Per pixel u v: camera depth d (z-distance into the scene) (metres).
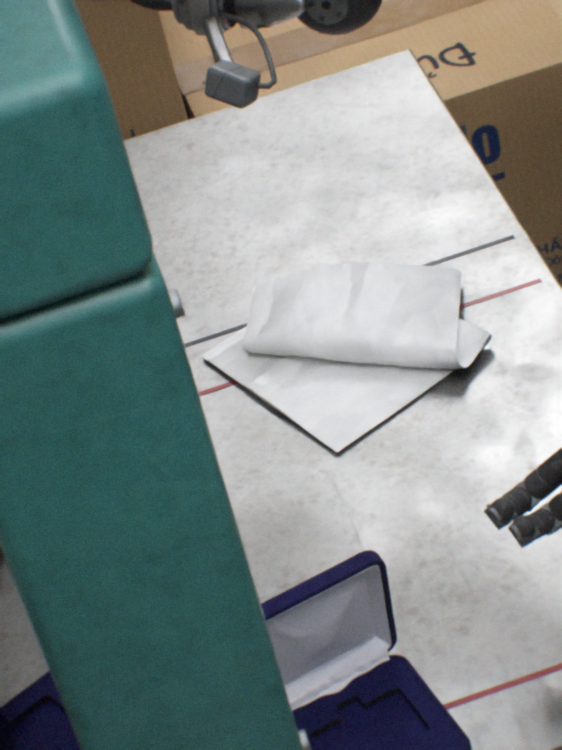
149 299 0.601
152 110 1.681
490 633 1.145
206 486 0.648
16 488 0.628
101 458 0.630
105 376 0.613
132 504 0.644
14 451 0.620
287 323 1.336
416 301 1.332
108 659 0.680
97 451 0.628
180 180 1.514
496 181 1.814
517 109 1.775
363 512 1.231
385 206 1.445
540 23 1.810
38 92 0.555
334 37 1.855
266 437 1.295
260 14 1.195
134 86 1.664
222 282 1.417
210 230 1.463
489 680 1.121
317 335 1.324
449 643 1.145
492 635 1.143
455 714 1.108
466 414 1.276
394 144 1.497
